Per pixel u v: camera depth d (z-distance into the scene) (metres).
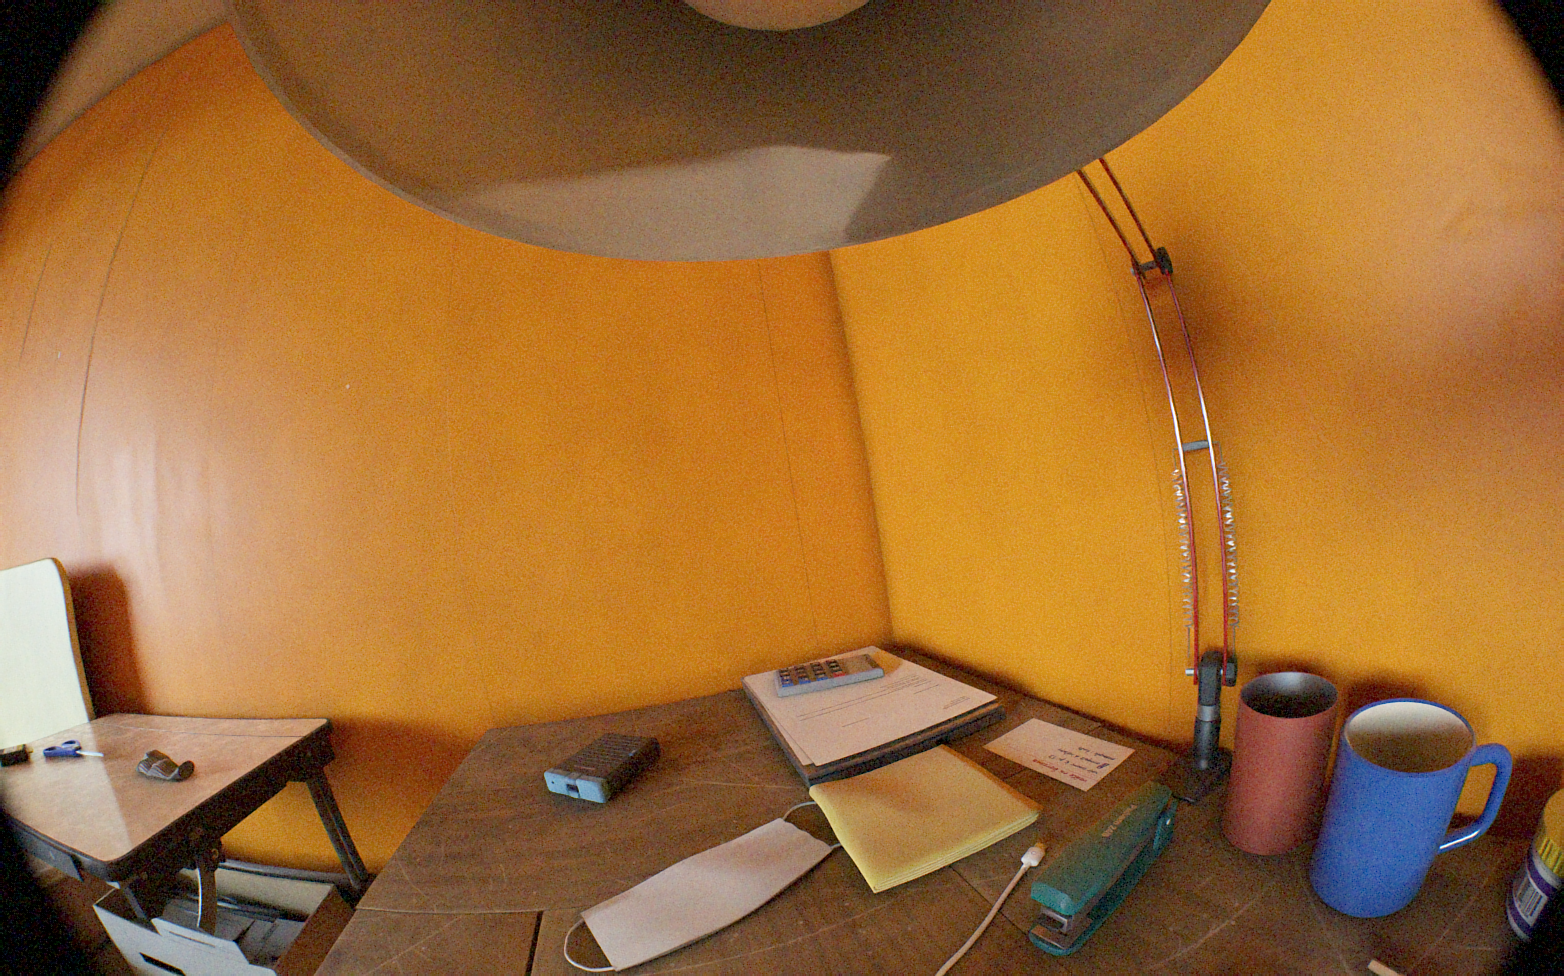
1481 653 0.086
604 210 0.120
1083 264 0.364
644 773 0.447
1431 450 0.126
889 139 0.126
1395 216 0.114
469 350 0.632
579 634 0.657
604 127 0.106
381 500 0.570
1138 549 0.359
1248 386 0.247
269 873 0.322
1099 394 0.380
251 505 0.479
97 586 0.286
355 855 0.409
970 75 0.103
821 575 0.785
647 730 0.564
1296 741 0.154
